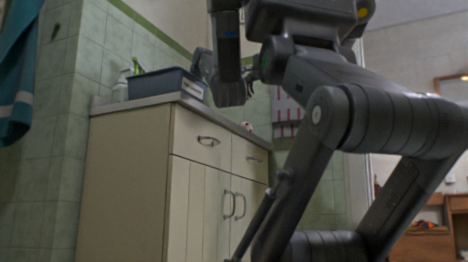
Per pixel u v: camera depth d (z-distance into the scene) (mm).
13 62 1418
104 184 1302
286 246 794
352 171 1722
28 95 1326
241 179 1615
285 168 766
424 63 3553
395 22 3726
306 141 687
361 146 636
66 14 1481
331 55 952
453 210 2952
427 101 664
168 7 1964
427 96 683
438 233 2874
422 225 2934
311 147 667
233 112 2094
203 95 1407
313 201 1783
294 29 1009
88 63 1440
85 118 1401
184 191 1234
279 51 957
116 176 1285
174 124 1224
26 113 1300
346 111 614
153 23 1836
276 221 787
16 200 1364
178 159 1223
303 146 697
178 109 1251
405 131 637
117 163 1297
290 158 747
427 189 750
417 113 643
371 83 756
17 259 1291
